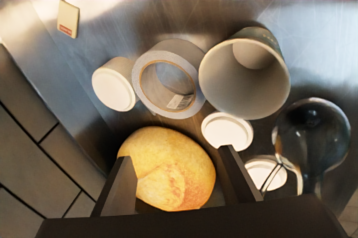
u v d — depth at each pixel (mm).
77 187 444
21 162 328
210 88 202
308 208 54
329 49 186
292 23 184
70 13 265
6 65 278
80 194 454
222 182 113
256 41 140
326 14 160
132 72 274
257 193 77
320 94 231
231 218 56
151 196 429
